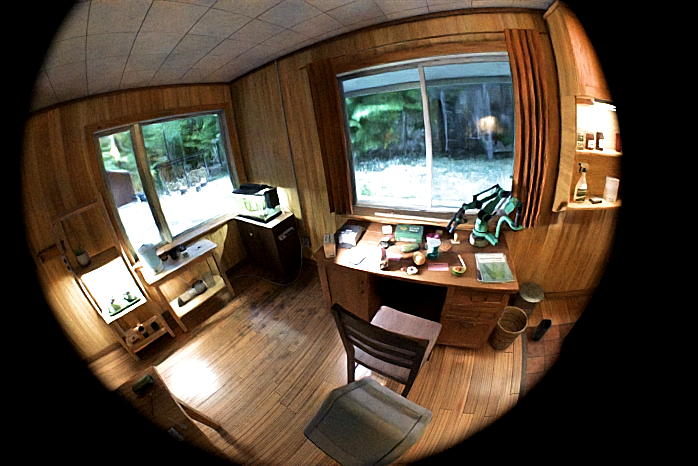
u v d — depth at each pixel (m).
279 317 1.716
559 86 0.728
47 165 0.778
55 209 0.841
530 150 0.952
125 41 0.718
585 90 0.484
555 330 0.681
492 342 0.932
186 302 1.667
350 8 1.058
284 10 0.993
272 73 1.982
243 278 2.334
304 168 2.113
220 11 0.839
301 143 2.042
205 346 1.350
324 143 1.811
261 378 1.092
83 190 1.096
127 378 0.765
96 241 1.166
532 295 0.964
